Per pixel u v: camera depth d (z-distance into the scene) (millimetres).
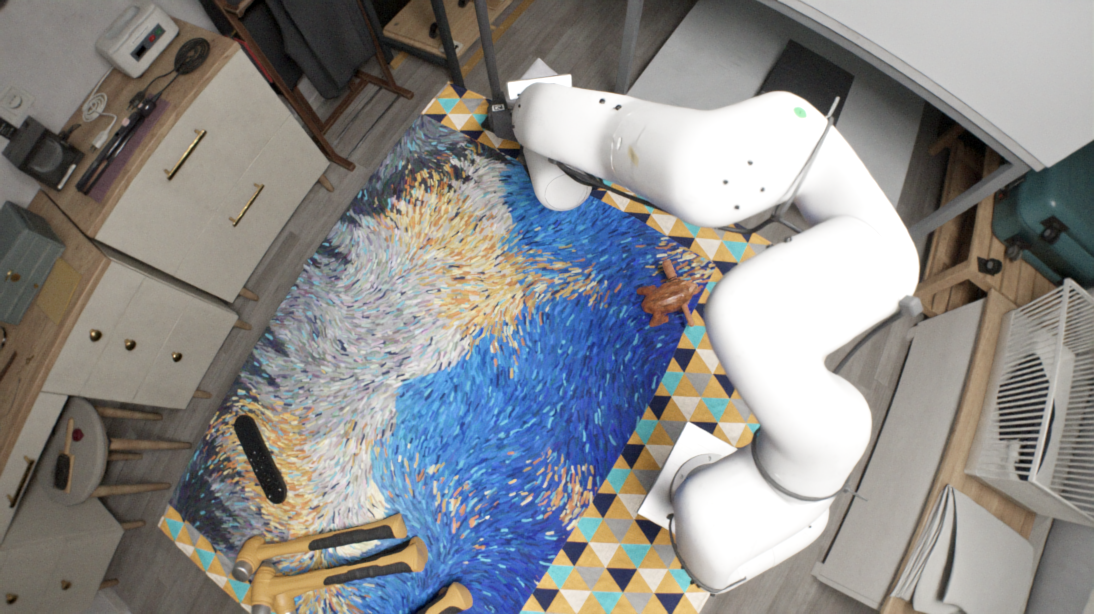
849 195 306
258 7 1153
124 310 991
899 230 285
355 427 779
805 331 267
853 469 1471
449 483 758
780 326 264
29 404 798
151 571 1369
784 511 356
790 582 1384
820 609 1356
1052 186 964
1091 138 654
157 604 1339
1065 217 952
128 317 1012
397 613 703
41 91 825
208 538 725
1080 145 682
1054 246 1041
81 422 1061
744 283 283
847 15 827
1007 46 649
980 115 809
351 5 1232
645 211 874
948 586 810
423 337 817
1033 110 706
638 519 744
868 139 1531
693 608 706
